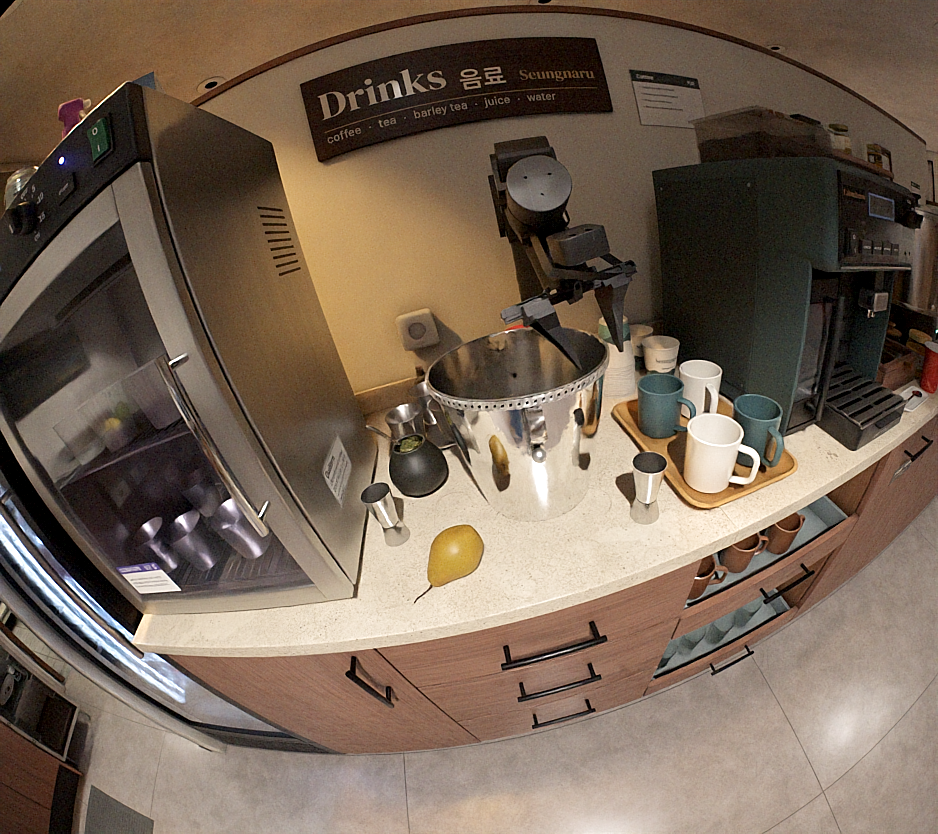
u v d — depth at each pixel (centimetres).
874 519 60.5
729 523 39.4
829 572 68.2
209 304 25.1
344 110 53.1
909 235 26.4
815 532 64.0
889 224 25.7
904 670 50.3
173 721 69.9
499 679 54.1
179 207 20.5
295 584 39.3
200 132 21.8
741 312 50.3
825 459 41.9
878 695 50.9
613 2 70.9
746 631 84.4
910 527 90.0
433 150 61.7
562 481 43.4
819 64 70.6
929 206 65.1
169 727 67.7
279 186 42.2
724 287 52.4
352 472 53.3
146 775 63.8
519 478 42.4
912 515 78.7
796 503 38.6
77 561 32.5
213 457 24.8
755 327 48.2
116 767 60.7
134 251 18.1
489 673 52.0
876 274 32.5
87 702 85.5
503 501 47.0
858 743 43.1
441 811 69.5
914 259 43.8
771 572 55.0
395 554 48.2
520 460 40.3
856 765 37.6
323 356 52.0
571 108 58.4
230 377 27.4
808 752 51.3
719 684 83.7
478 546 41.1
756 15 53.6
